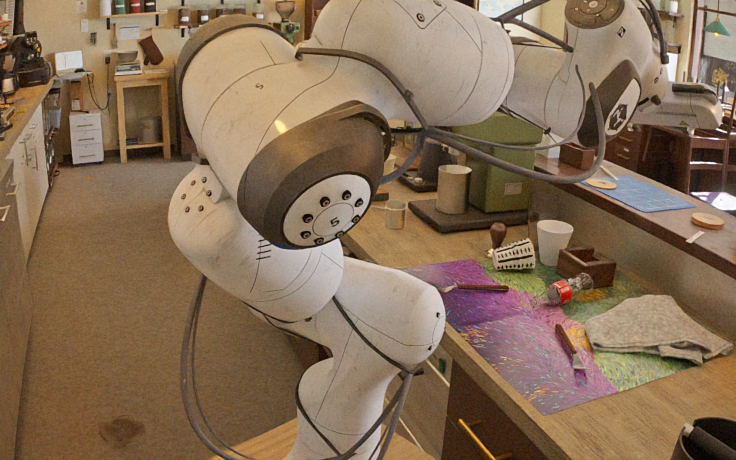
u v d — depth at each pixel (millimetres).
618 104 669
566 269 1562
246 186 428
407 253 1693
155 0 5469
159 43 5739
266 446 1021
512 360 1220
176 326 3032
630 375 1173
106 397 2458
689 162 4001
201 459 2171
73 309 3119
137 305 3205
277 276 563
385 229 1851
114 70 5665
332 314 720
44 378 2533
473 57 492
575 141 703
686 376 1170
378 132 457
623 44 652
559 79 685
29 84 4720
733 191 4446
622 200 1671
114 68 5657
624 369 1193
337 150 421
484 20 514
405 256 1674
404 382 714
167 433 2288
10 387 2049
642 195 1728
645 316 1304
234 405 2483
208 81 463
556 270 1604
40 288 3312
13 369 2159
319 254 601
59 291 3294
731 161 4984
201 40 485
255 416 2427
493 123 1769
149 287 3403
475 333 1313
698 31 5147
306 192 419
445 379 1440
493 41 510
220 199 505
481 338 1295
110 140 5896
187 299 3298
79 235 4056
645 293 1514
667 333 1254
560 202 1892
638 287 1546
